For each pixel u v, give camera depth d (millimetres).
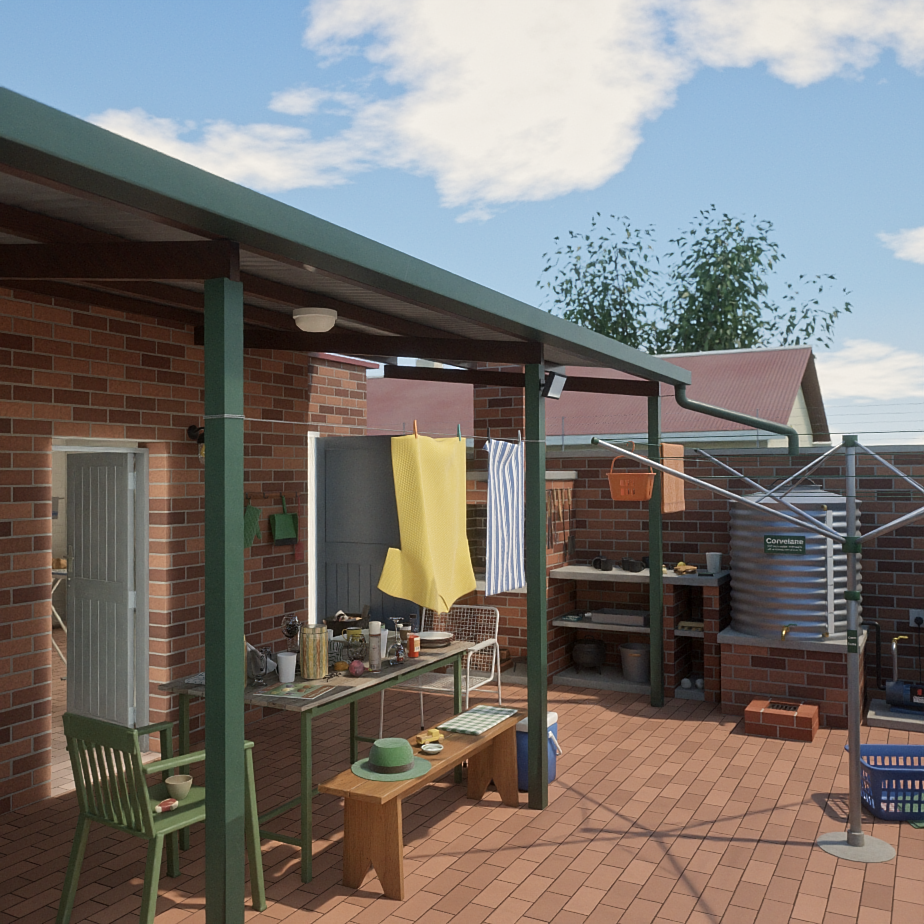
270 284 3712
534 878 3607
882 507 6362
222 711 2419
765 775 4818
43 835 4075
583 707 6251
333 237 2516
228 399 2442
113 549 5435
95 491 5569
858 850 3820
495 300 3447
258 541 5998
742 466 6828
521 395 7207
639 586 7202
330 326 4001
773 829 4087
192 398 5481
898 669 6300
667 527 7099
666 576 6495
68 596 5749
